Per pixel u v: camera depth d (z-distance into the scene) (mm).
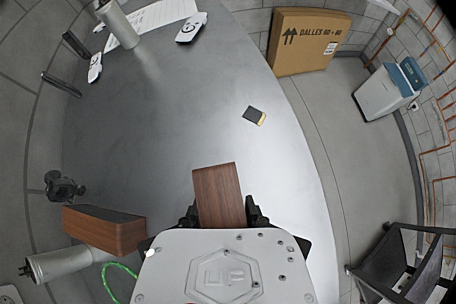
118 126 262
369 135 999
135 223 191
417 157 746
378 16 515
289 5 634
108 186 243
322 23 632
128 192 235
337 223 936
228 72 249
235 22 274
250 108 229
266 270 69
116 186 240
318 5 603
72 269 167
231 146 225
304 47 862
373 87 780
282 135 218
